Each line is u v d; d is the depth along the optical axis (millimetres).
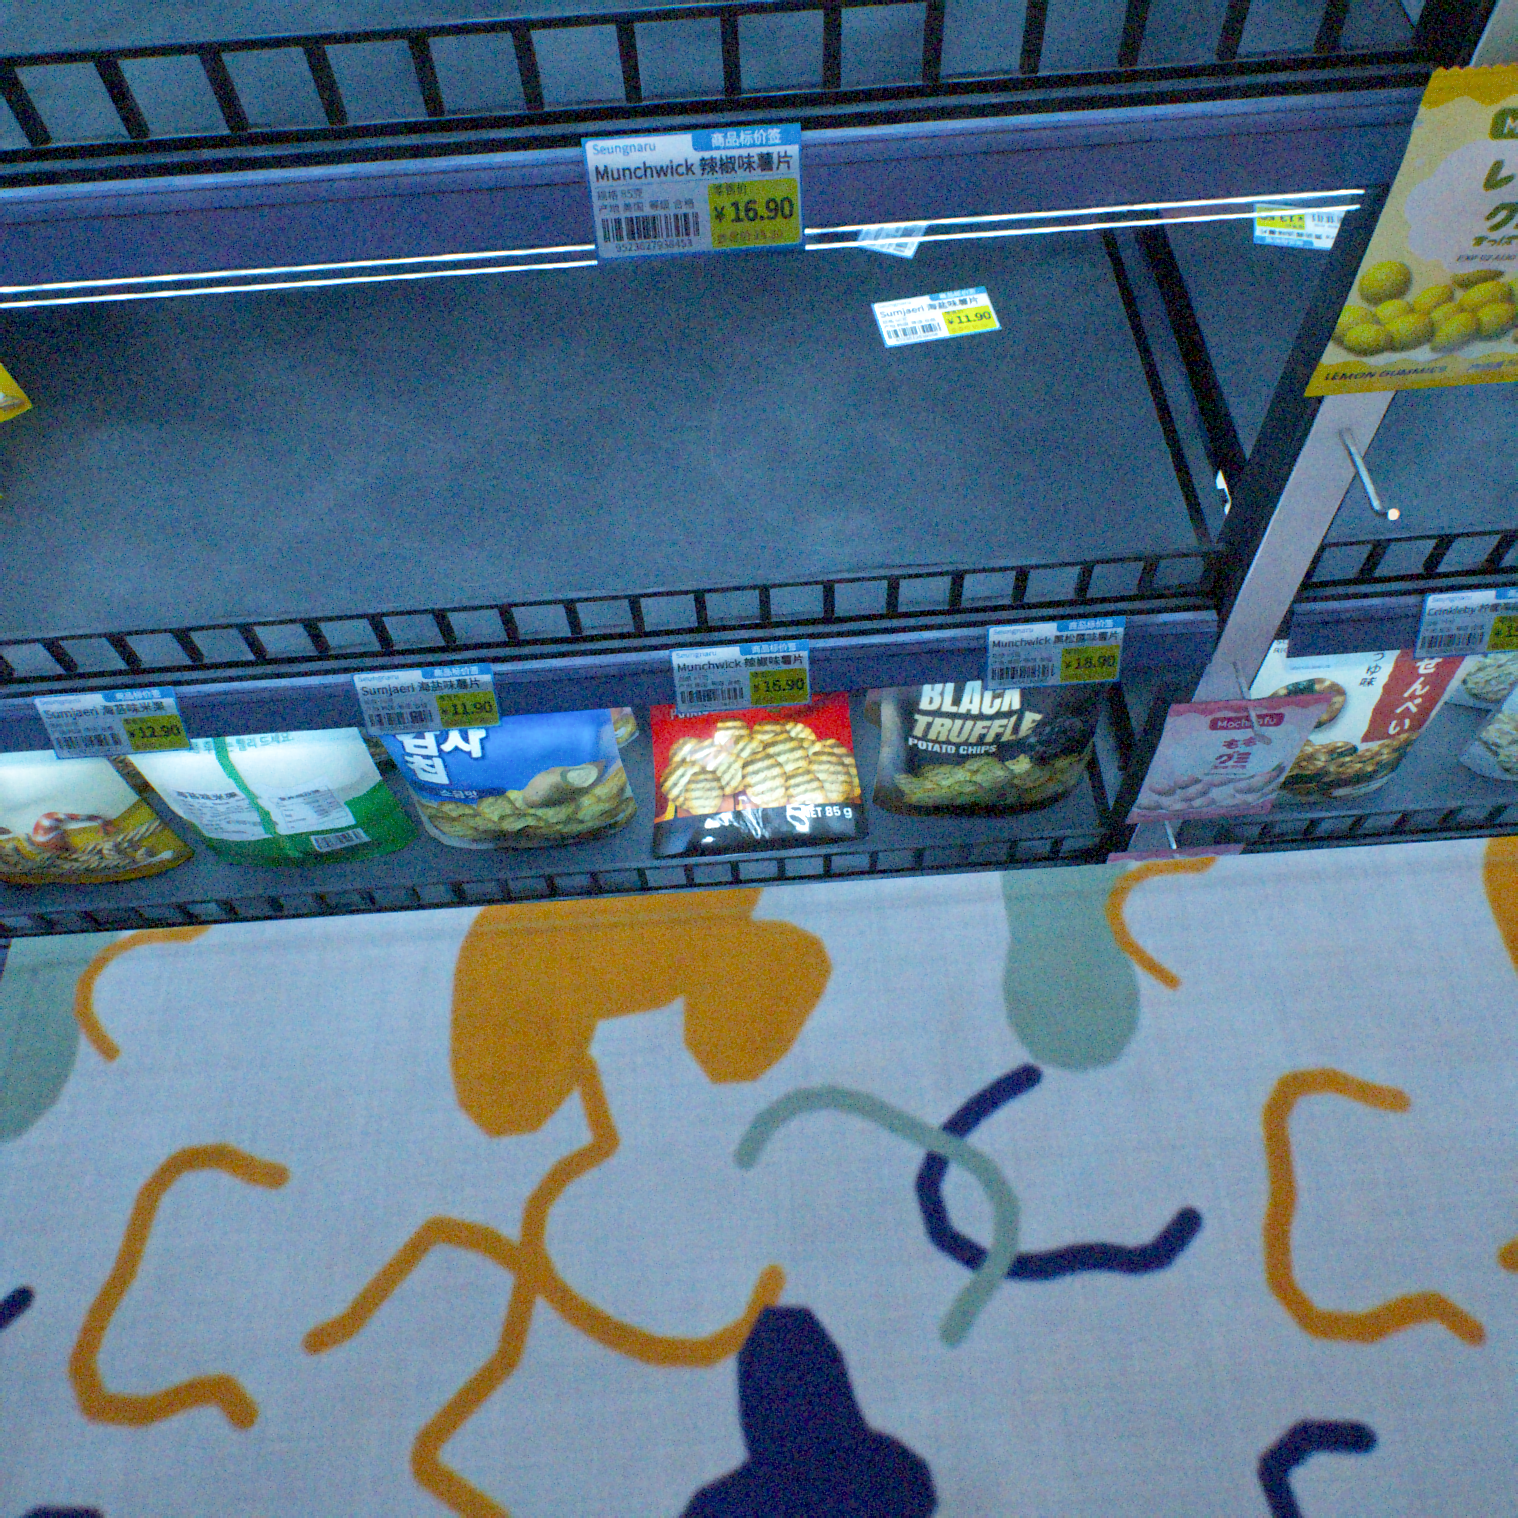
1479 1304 380
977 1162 406
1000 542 680
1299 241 797
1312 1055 420
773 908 454
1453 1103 411
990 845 914
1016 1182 403
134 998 445
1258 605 646
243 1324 389
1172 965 438
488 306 793
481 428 738
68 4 469
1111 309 771
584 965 446
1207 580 648
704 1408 373
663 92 427
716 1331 383
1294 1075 417
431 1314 388
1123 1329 380
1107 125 419
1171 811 754
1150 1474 360
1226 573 643
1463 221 418
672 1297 389
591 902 458
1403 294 441
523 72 405
